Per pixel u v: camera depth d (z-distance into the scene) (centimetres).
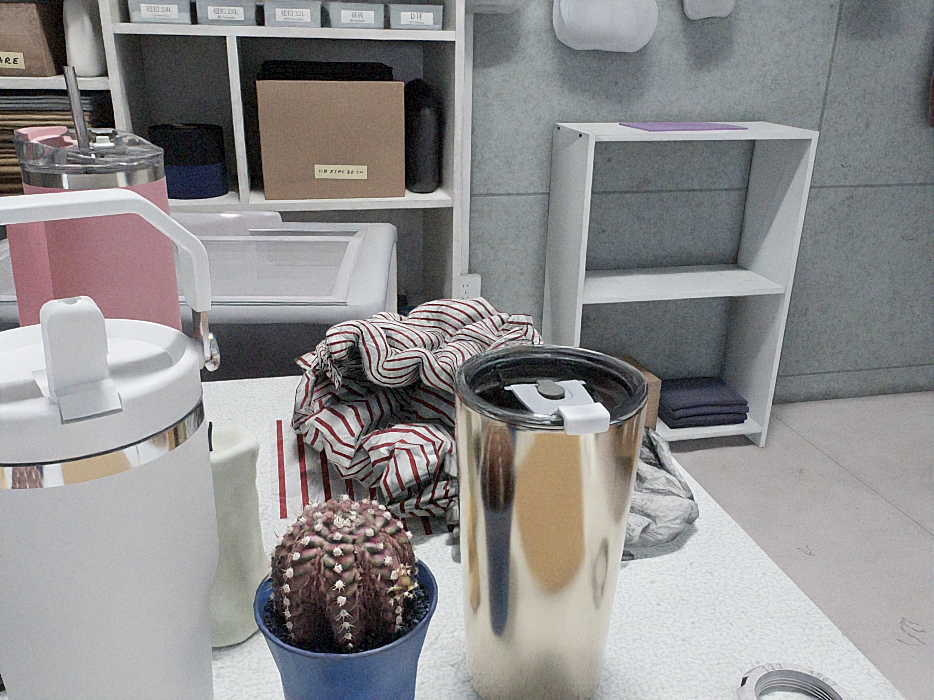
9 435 26.5
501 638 39.4
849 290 260.6
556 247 223.1
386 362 56.8
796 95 232.2
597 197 229.7
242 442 43.6
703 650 46.0
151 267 58.0
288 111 168.1
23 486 27.2
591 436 34.3
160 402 29.0
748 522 204.1
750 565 53.4
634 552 54.5
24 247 51.3
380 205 176.6
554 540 36.3
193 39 190.1
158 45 188.9
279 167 171.7
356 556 32.2
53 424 26.7
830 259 254.8
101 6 151.5
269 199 173.6
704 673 44.3
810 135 208.5
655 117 225.1
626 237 236.2
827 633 47.5
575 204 207.0
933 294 268.7
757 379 240.3
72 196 29.0
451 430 59.1
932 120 238.0
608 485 35.9
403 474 54.0
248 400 75.5
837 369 271.0
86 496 27.9
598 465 35.1
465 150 214.9
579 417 33.5
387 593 32.5
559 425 34.0
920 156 248.6
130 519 29.1
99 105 166.8
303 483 60.8
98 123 166.7
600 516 36.4
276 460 64.4
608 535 37.3
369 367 57.6
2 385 29.6
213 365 33.4
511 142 218.5
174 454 30.0
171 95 193.3
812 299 258.7
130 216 55.7
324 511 33.9
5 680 32.3
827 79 232.6
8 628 29.4
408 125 182.0
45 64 156.9
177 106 194.5
